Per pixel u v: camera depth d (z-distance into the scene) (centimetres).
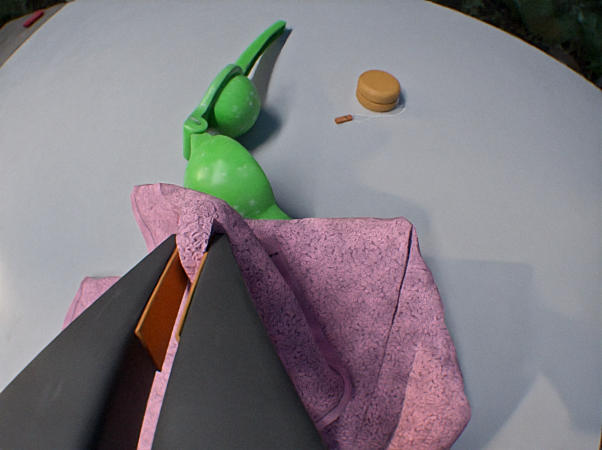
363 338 13.9
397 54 28.2
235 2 33.5
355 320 14.0
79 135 24.4
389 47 28.7
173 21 32.2
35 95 28.4
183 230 8.6
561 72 30.2
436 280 18.8
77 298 17.5
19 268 18.9
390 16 31.8
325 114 24.3
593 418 13.1
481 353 16.6
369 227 13.5
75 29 35.5
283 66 27.0
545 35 159.6
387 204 21.0
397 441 12.3
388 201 21.1
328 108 24.6
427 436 11.7
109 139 23.9
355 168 22.2
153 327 6.6
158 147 23.3
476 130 24.0
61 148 23.9
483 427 14.5
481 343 16.9
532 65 29.8
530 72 28.9
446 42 29.9
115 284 7.1
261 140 23.3
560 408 14.2
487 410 15.0
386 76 23.4
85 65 29.7
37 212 21.0
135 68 28.2
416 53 28.4
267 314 11.3
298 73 26.5
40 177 22.6
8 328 16.6
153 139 23.6
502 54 30.0
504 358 16.3
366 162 22.4
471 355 16.6
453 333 17.3
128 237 20.1
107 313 6.1
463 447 14.1
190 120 17.4
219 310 6.5
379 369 13.8
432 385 12.2
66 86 28.2
